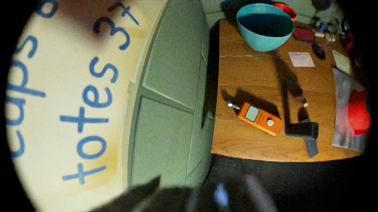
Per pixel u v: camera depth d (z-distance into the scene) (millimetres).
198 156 416
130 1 77
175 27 175
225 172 1015
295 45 249
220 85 345
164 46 153
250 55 318
